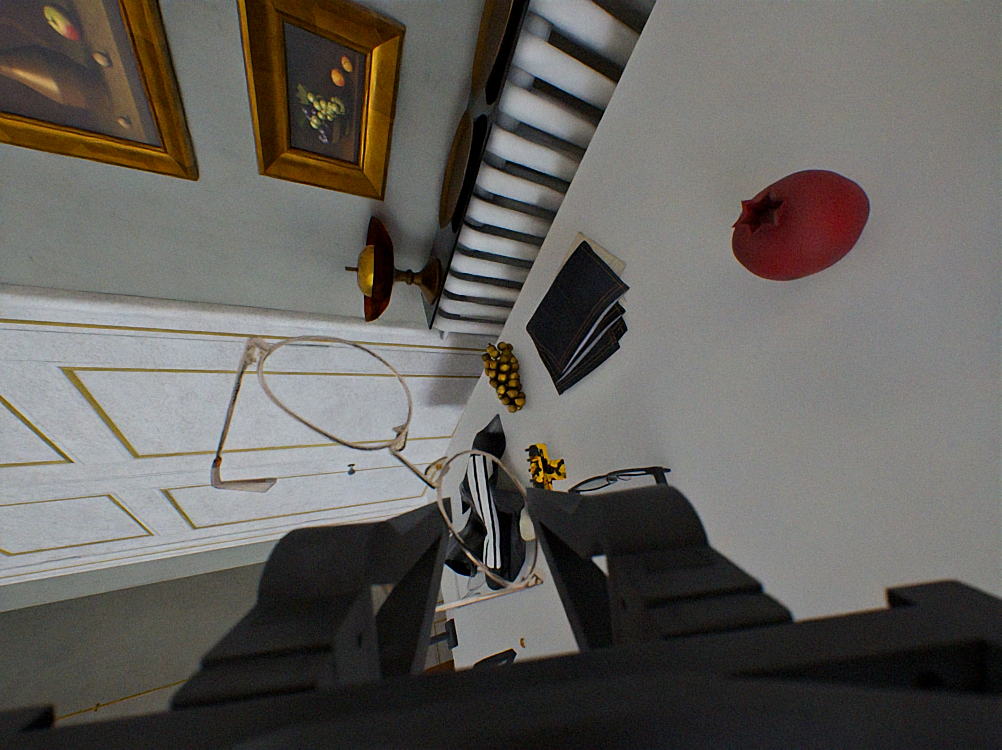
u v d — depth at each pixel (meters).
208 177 0.606
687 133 0.326
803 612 0.239
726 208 0.292
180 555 1.816
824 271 0.233
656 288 0.354
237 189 0.632
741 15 0.285
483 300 0.818
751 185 0.275
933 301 0.190
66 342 0.765
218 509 1.553
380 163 0.634
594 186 0.442
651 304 0.359
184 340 0.843
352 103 0.571
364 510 2.051
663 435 0.342
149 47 0.462
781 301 0.255
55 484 1.117
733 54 0.290
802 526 0.241
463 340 1.087
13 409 0.858
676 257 0.334
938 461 0.188
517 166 0.653
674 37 0.341
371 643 0.062
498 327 0.826
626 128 0.395
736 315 0.283
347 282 0.843
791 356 0.249
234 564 2.146
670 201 0.341
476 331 0.810
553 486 0.508
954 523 0.182
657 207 0.355
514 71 0.487
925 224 0.194
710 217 0.304
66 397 0.875
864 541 0.213
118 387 0.899
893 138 0.205
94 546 1.496
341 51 0.519
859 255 0.218
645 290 0.366
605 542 0.065
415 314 0.982
